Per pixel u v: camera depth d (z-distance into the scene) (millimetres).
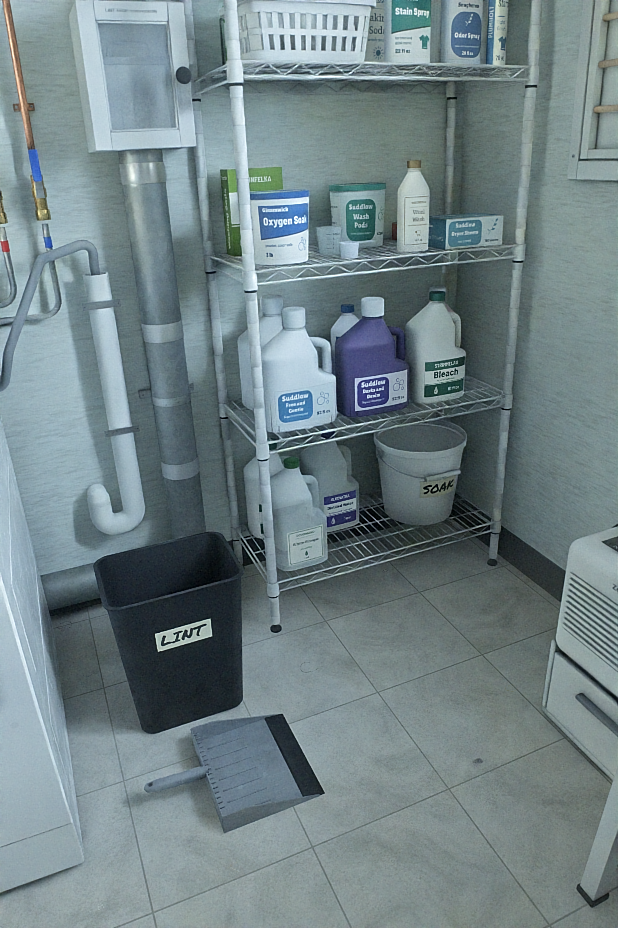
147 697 1453
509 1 1615
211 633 1447
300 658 1727
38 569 1868
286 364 1584
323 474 1904
